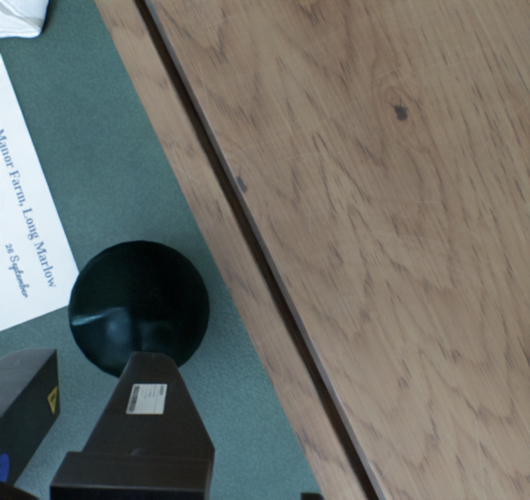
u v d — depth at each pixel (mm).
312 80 336
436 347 323
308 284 321
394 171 333
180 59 332
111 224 318
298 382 315
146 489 133
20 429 186
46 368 206
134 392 187
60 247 314
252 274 320
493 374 323
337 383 316
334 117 334
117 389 189
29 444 193
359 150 333
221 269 319
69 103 324
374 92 338
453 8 348
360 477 378
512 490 316
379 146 334
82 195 319
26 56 326
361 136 334
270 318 318
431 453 315
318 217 327
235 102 331
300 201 327
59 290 311
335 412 382
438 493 313
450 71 343
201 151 326
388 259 327
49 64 326
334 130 334
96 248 316
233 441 308
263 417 311
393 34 344
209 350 313
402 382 319
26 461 191
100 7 332
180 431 168
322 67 338
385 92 339
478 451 317
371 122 336
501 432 319
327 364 317
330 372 316
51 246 314
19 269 311
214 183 325
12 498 118
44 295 311
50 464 302
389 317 323
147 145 324
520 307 329
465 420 319
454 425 318
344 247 326
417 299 325
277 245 323
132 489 133
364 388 317
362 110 336
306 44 339
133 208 320
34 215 315
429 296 326
